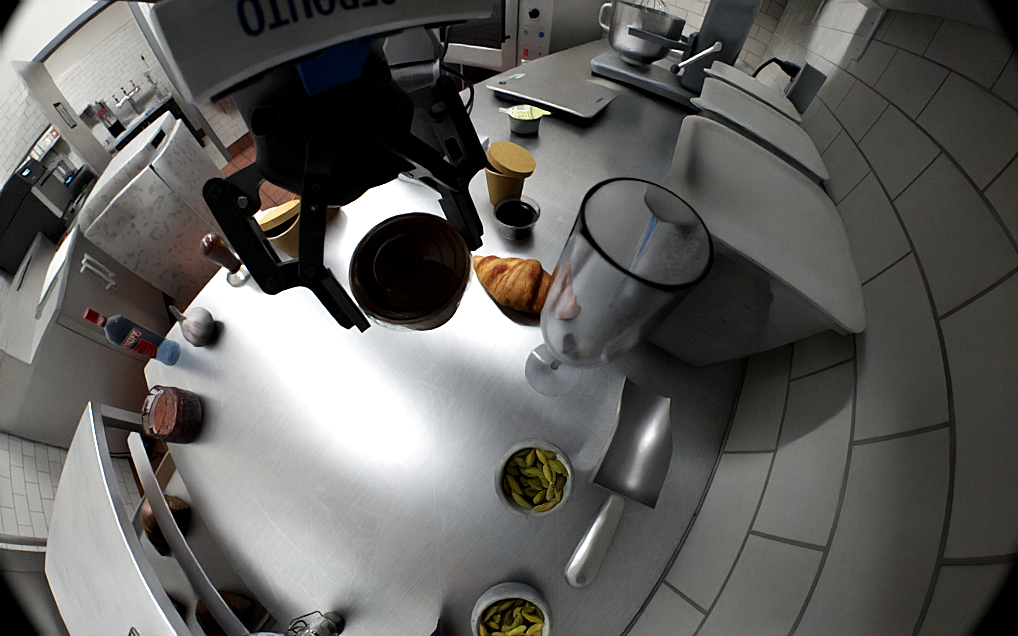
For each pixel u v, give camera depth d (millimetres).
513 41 984
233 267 306
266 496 204
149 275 904
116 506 97
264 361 273
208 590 136
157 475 231
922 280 79
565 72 664
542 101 497
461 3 56
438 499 221
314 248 112
